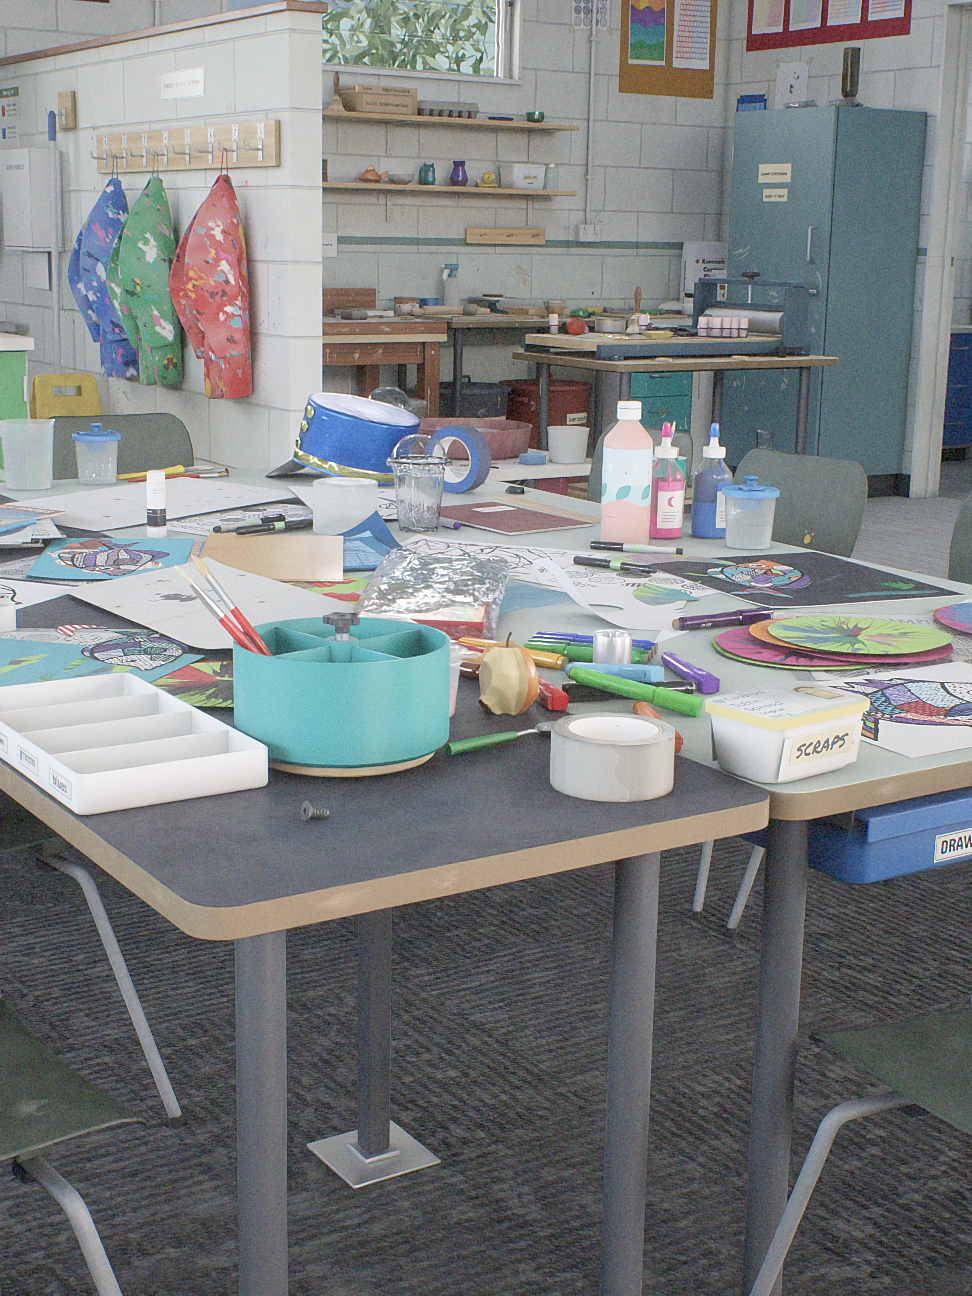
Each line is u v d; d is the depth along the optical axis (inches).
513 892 121.95
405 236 310.57
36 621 83.45
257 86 196.20
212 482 126.72
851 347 302.40
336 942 112.78
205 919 48.99
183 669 74.60
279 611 85.86
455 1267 77.61
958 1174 86.19
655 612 87.92
